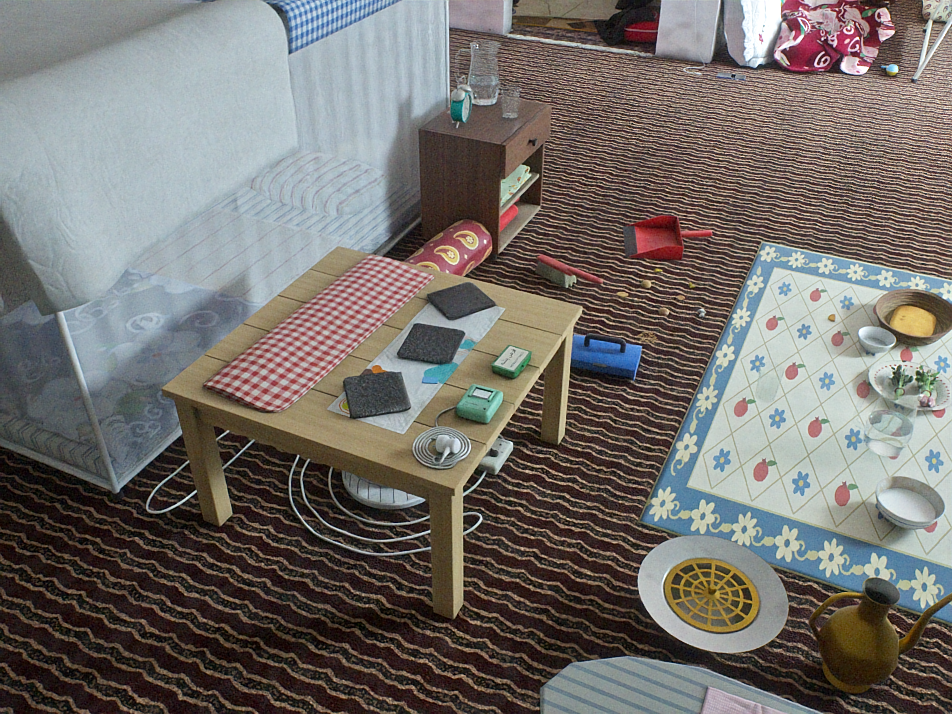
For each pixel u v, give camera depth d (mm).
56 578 2054
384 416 1871
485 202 3099
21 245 1762
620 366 2640
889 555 2113
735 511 2228
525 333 2123
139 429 2359
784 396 2603
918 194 3697
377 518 2208
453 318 2160
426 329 2112
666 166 3920
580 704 1552
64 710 1783
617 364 2643
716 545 2018
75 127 1781
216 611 1979
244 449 2407
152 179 2017
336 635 1929
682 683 1586
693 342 2827
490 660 1878
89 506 2240
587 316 2947
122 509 2231
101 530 2174
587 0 6122
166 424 2463
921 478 2325
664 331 2877
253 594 2018
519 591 2026
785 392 2618
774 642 1916
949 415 2534
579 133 4225
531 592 2024
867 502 2255
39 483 2306
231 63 2155
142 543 2140
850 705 1795
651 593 1910
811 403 2577
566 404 2392
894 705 1795
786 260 3248
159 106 1972
